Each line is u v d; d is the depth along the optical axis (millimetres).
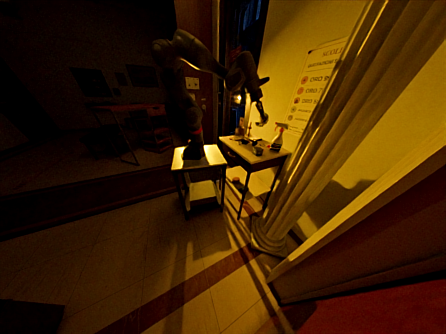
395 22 259
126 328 630
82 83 3251
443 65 357
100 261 876
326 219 763
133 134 3573
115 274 816
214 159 909
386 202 239
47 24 2600
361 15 315
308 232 903
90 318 655
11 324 473
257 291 761
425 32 252
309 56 647
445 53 352
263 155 808
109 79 3437
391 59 282
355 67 326
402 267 251
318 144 453
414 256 241
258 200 1421
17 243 966
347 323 259
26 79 2858
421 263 228
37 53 2735
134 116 3856
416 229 232
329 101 399
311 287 496
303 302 529
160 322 649
